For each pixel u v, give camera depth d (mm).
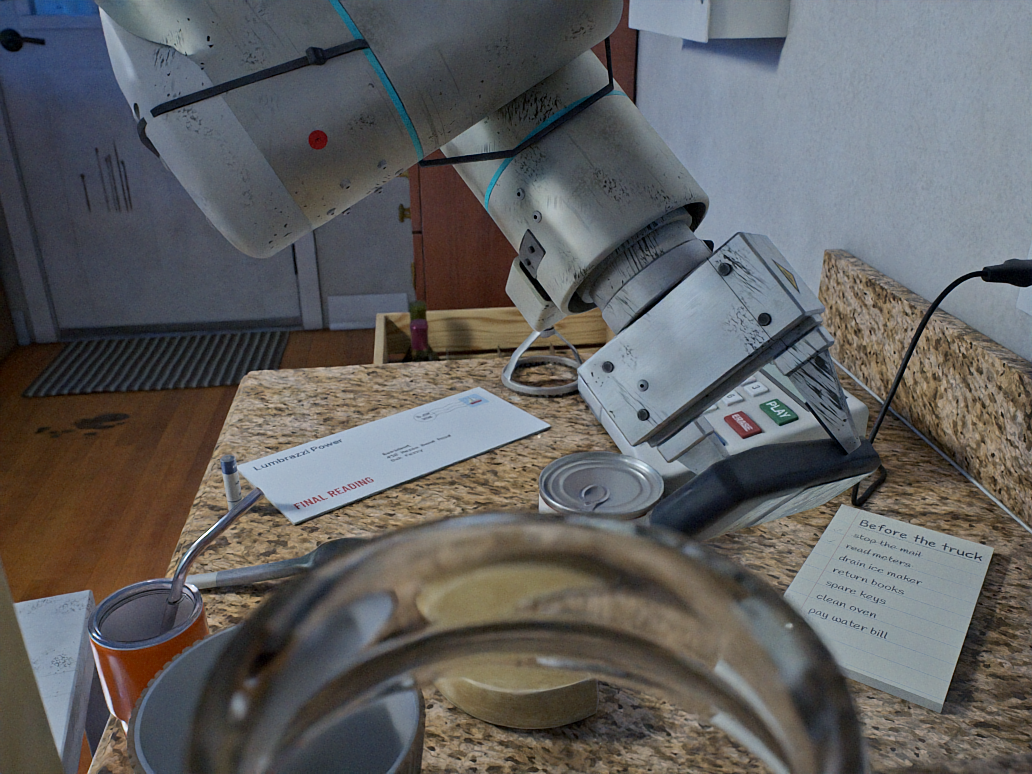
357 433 763
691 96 1375
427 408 806
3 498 2131
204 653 361
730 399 714
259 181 367
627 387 462
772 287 421
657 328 450
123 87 373
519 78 401
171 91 355
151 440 2395
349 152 377
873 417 788
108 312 3052
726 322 433
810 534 623
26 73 2717
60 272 2977
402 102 374
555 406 813
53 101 2757
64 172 2845
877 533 612
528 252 472
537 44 389
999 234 673
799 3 986
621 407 465
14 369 2844
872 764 441
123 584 1823
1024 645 518
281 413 804
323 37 357
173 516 2054
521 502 664
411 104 377
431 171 1697
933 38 742
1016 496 638
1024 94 637
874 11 832
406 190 3001
